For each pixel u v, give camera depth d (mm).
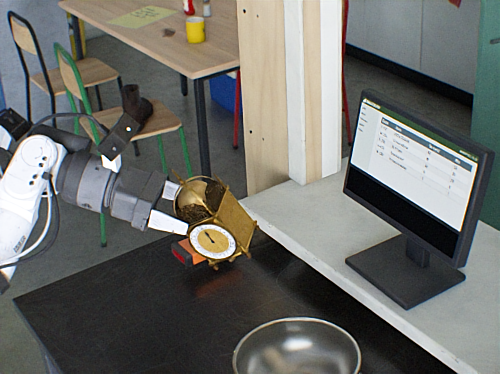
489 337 1260
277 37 1628
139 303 1513
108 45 5535
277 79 1681
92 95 4750
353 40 4931
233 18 3583
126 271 1607
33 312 1497
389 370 1320
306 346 1338
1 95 4151
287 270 1587
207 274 1587
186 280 1573
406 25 4481
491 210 2750
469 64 4171
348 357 1286
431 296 1354
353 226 1572
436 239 1274
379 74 4833
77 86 3006
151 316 1478
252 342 1308
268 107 1750
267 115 1764
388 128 1341
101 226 3271
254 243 1676
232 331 1431
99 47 5510
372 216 1601
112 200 1212
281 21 1596
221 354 1378
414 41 4472
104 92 4780
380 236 1536
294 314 1466
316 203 1654
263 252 1646
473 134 2510
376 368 1327
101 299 1528
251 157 1888
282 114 1711
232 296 1522
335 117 1695
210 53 3192
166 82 4864
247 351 1301
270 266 1602
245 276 1576
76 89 3027
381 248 1477
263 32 1665
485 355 1223
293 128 1673
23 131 1634
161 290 1547
